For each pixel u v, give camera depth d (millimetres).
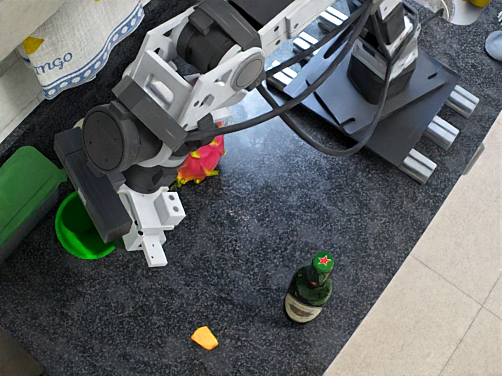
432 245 1904
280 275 932
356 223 968
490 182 1997
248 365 875
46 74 804
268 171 1004
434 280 1856
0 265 932
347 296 919
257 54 553
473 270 1869
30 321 896
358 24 640
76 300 912
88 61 838
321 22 1119
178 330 896
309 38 1079
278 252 947
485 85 1081
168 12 1093
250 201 982
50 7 373
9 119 919
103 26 838
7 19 346
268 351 884
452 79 1041
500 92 1076
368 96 994
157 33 549
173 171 641
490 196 1975
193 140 556
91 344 884
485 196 1975
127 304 911
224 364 876
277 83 1060
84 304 910
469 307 1819
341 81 1023
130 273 931
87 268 933
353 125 988
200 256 944
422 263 1879
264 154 1017
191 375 868
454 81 1040
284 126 1039
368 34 874
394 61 853
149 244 659
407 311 1816
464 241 1909
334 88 1017
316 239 957
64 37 769
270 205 980
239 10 599
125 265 936
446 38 1125
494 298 1830
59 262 936
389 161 974
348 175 1002
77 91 1004
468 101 1036
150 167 633
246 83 577
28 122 948
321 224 967
